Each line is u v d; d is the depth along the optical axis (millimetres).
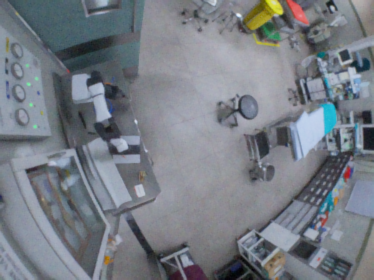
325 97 2587
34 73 410
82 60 936
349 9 2158
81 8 486
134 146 963
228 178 2301
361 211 2043
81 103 838
